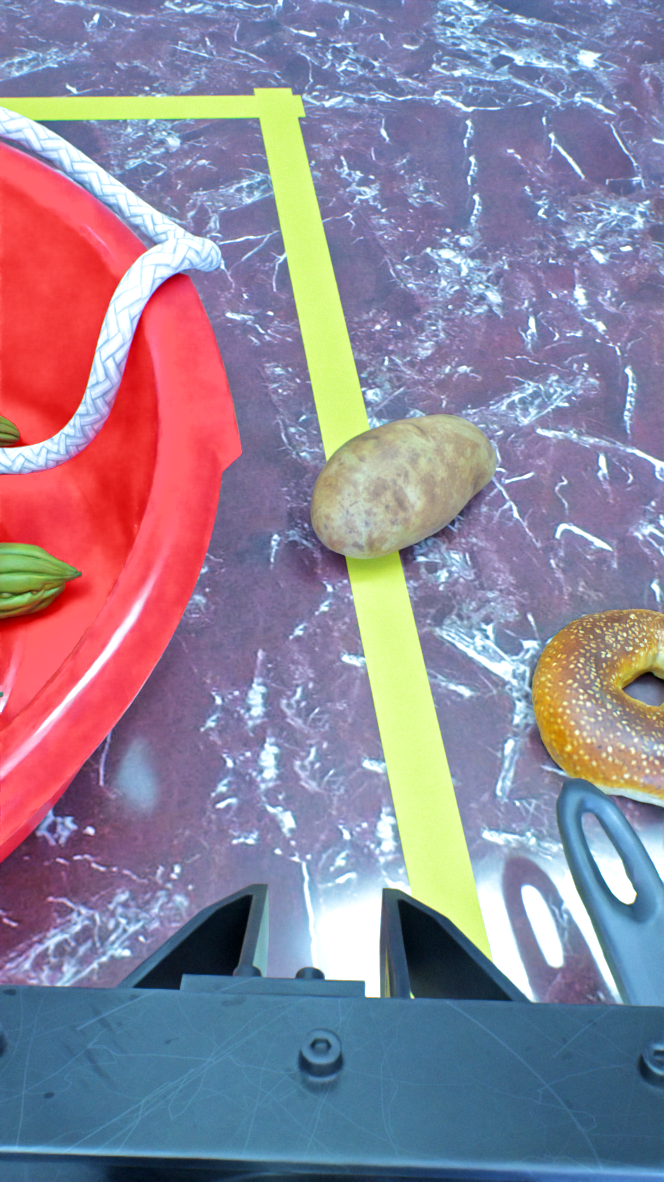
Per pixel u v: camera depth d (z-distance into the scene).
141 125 0.670
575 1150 0.101
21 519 0.478
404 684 0.446
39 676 0.433
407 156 0.675
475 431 0.478
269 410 0.534
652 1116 0.105
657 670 0.451
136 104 0.683
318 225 0.625
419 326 0.580
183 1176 0.116
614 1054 0.112
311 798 0.413
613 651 0.433
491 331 0.583
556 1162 0.100
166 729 0.425
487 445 0.482
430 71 0.737
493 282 0.608
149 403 0.371
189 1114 0.104
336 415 0.535
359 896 0.392
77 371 0.448
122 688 0.286
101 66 0.706
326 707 0.437
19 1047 0.111
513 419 0.545
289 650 0.452
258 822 0.406
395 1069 0.109
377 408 0.541
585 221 0.650
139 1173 0.116
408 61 0.743
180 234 0.431
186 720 0.428
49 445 0.413
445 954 0.172
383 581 0.477
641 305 0.607
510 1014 0.116
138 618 0.294
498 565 0.488
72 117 0.668
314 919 0.386
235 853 0.398
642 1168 0.100
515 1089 0.107
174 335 0.360
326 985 0.124
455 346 0.573
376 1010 0.116
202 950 0.173
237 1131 0.102
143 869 0.391
